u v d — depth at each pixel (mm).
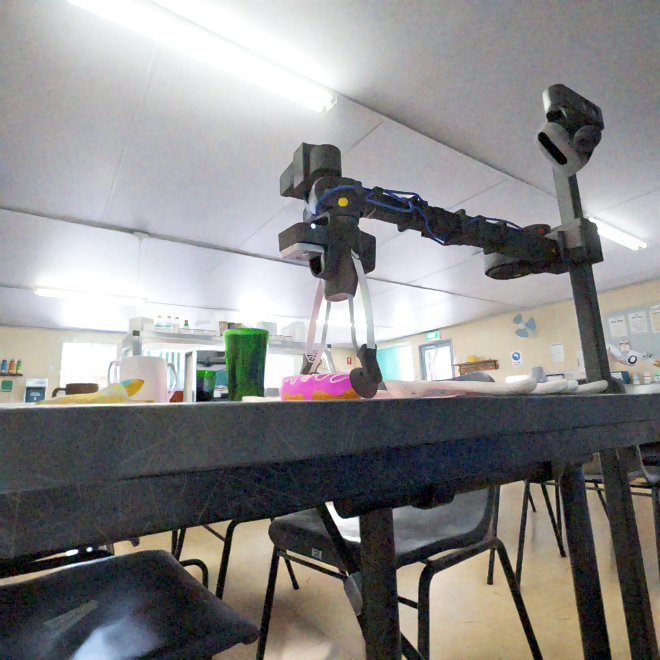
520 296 6349
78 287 5124
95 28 1736
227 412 162
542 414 284
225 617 573
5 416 124
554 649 1264
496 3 1693
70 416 133
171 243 3922
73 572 769
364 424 198
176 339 3255
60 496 148
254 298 5908
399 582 1791
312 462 206
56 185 2883
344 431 191
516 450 301
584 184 3136
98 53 1855
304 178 585
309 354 577
